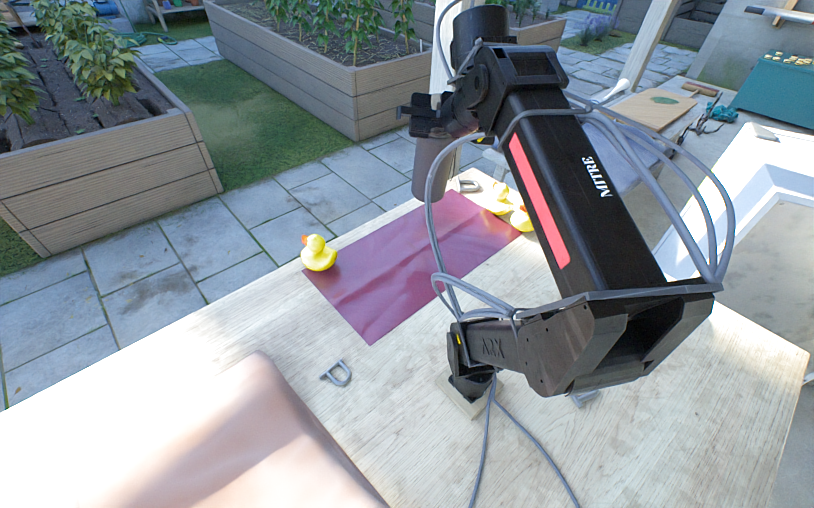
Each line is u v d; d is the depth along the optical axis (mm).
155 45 4159
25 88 1553
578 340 220
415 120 492
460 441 543
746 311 1137
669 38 5187
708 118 3010
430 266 796
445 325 690
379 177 2395
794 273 1005
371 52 2843
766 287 1063
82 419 543
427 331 678
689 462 535
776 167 989
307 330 669
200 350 632
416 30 4183
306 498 475
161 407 560
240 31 3324
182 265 1775
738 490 511
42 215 1663
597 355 228
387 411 570
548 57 314
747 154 1112
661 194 248
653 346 241
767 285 1058
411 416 566
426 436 546
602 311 206
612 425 569
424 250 831
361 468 512
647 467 528
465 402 575
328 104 2747
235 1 3826
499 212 910
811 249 950
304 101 3017
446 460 524
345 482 492
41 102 1838
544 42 3701
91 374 593
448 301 731
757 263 1032
